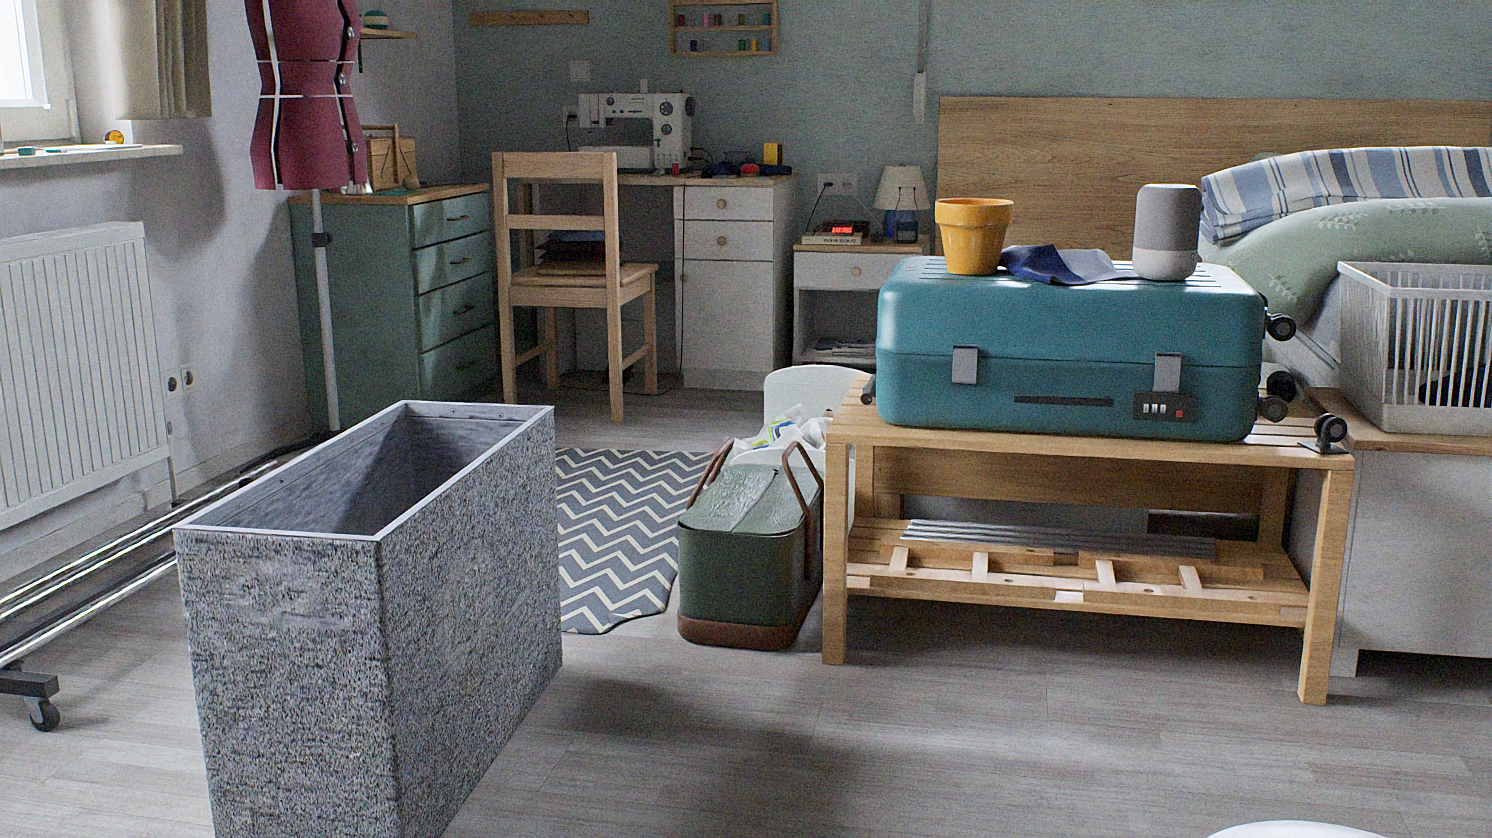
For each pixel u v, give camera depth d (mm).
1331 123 4299
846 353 4523
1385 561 2226
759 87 4709
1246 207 2917
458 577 1838
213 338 3499
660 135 4534
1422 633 2243
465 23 4880
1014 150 4538
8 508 2655
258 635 1641
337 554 1590
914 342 2222
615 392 4054
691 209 4359
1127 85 4443
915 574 2369
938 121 4607
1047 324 2167
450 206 4018
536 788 1944
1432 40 4208
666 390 4530
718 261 4384
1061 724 2135
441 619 1783
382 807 1675
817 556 2676
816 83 4663
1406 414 2190
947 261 2322
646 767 2005
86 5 3069
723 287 4403
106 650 2423
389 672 1625
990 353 2197
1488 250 2525
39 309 2713
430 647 1749
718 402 4353
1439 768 1981
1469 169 2887
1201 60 4373
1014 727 2126
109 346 2936
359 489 2116
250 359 3678
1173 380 2133
